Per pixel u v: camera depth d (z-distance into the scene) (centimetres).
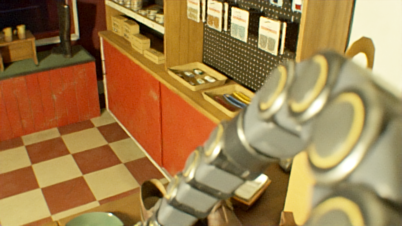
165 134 234.2
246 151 31.5
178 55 220.3
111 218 91.9
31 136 297.9
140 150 285.5
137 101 257.1
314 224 14.7
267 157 31.2
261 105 27.9
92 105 321.7
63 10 281.9
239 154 32.5
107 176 255.9
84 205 229.1
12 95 279.6
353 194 13.8
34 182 246.3
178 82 205.4
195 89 194.8
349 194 14.0
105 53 293.9
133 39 251.9
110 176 256.1
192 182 39.7
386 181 13.3
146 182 93.7
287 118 24.1
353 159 15.0
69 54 301.9
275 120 26.8
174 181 44.0
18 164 263.4
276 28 150.7
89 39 340.9
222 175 36.9
